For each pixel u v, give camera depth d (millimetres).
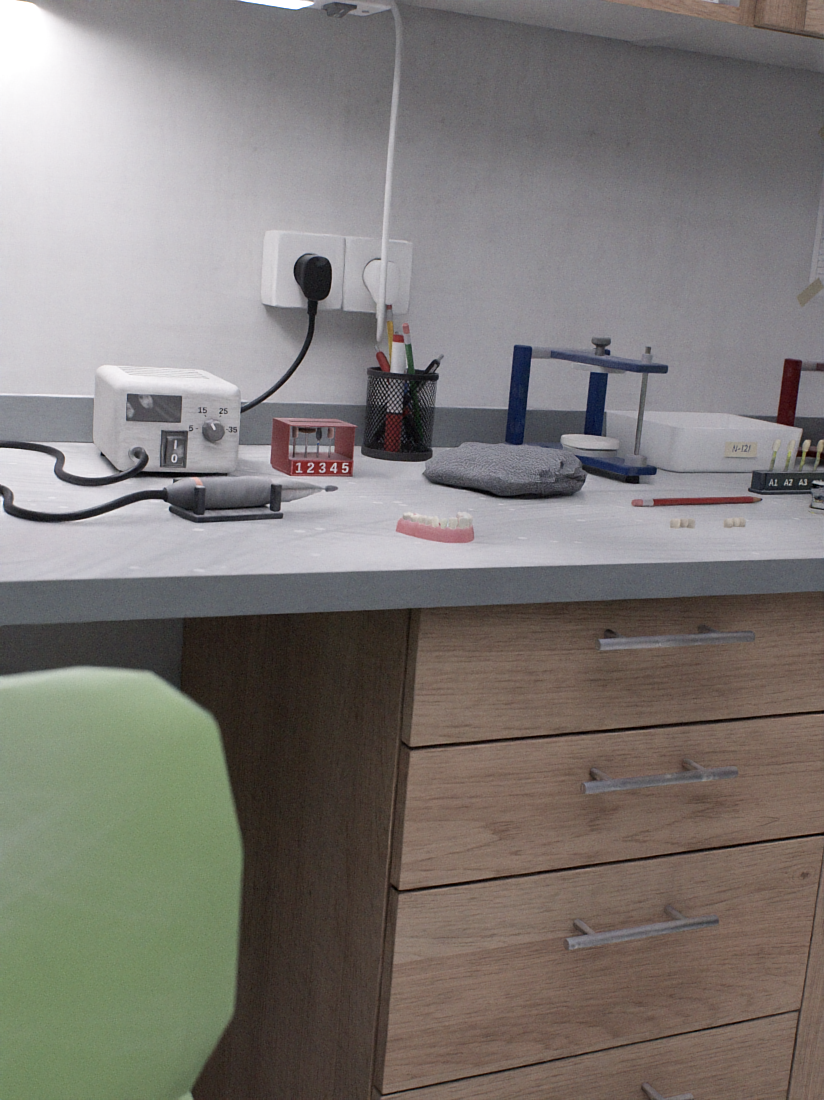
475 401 1783
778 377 1981
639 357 1875
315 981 1320
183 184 1568
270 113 1593
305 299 1613
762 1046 1384
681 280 1877
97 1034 614
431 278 1721
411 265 1660
